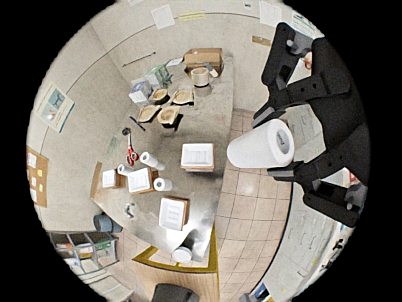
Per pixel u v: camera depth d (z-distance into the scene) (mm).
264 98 1148
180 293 145
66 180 527
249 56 688
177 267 270
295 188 891
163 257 926
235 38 539
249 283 557
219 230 1024
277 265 485
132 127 548
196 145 395
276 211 980
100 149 1127
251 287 492
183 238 319
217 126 467
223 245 939
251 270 689
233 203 1122
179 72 708
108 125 1201
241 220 1030
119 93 1216
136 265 241
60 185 410
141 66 994
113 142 537
